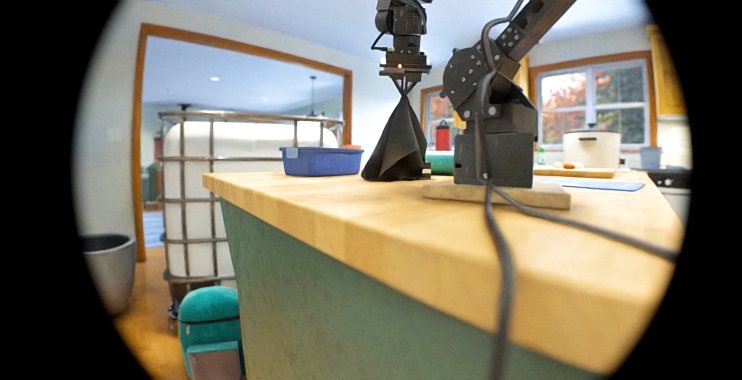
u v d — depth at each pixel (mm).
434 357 181
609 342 92
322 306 292
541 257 134
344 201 307
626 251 134
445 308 152
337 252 232
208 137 1342
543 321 113
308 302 317
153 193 4475
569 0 288
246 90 5746
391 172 586
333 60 3539
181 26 2332
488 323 132
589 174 762
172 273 1312
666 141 2230
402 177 585
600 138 1140
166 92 5633
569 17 2446
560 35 2860
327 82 5163
